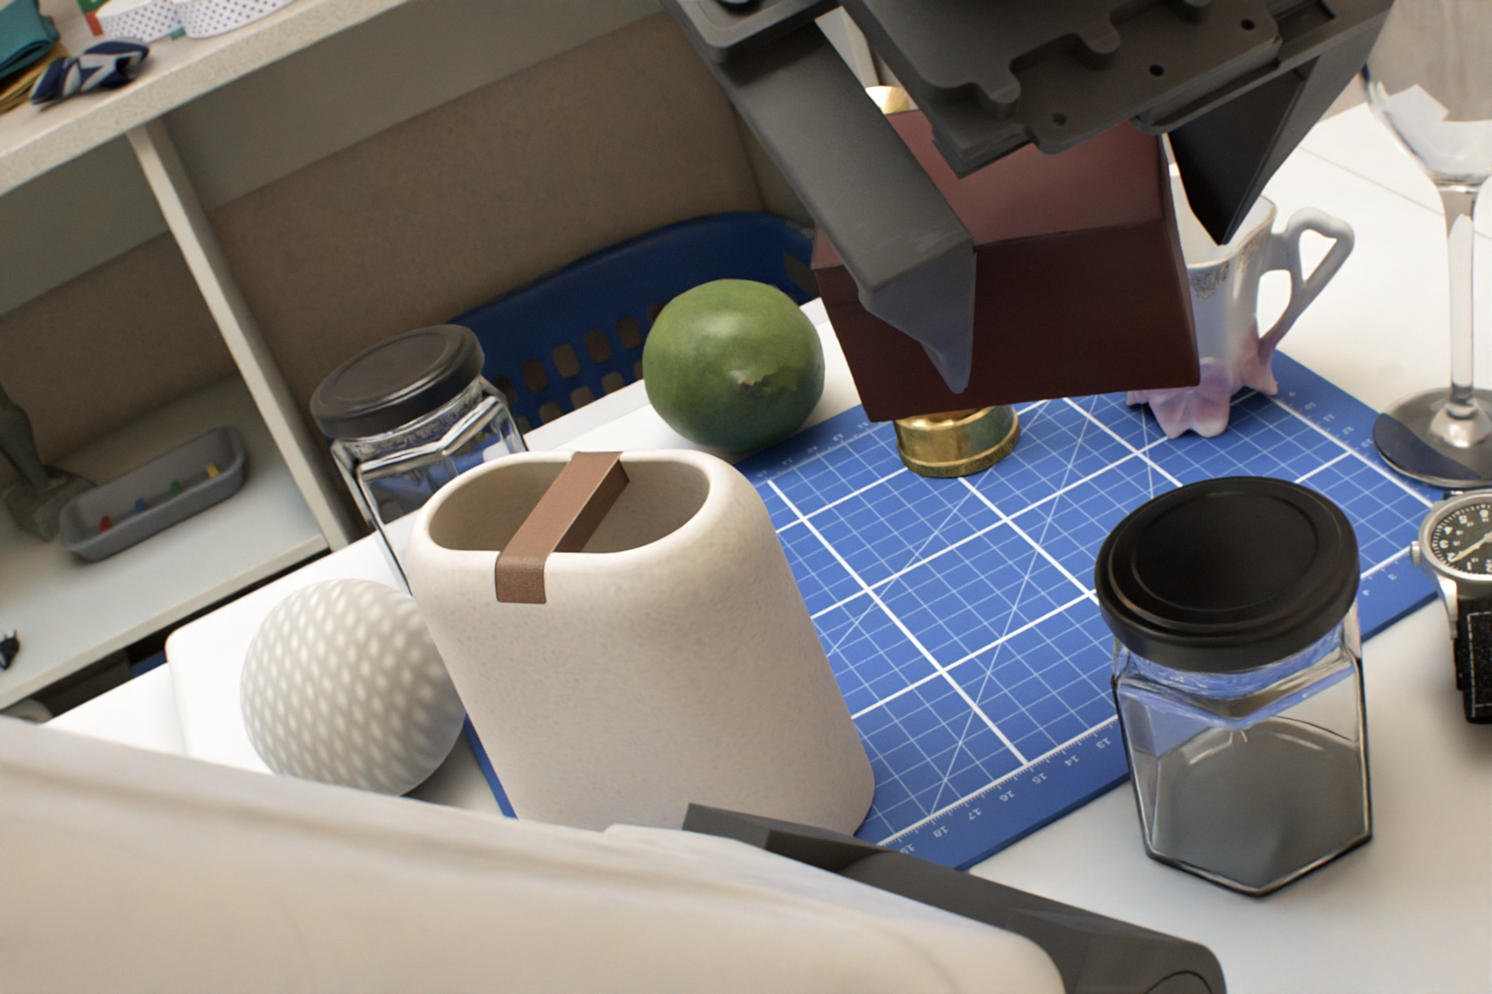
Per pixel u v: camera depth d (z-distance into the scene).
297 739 0.489
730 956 0.169
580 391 2.443
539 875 0.162
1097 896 0.419
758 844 0.240
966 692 0.490
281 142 2.102
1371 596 0.470
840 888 0.214
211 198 2.099
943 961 0.193
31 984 0.106
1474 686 0.401
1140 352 0.370
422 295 2.290
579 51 2.217
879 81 1.852
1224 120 0.340
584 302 2.310
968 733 0.476
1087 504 0.543
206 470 2.013
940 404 0.391
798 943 0.179
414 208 2.230
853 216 0.293
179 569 1.846
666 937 0.162
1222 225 0.365
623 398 0.698
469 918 0.142
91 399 2.173
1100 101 0.278
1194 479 0.538
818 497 0.589
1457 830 0.398
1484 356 0.548
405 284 2.273
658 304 2.428
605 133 2.283
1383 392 0.549
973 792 0.457
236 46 1.523
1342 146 0.737
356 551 0.654
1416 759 0.421
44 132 1.488
